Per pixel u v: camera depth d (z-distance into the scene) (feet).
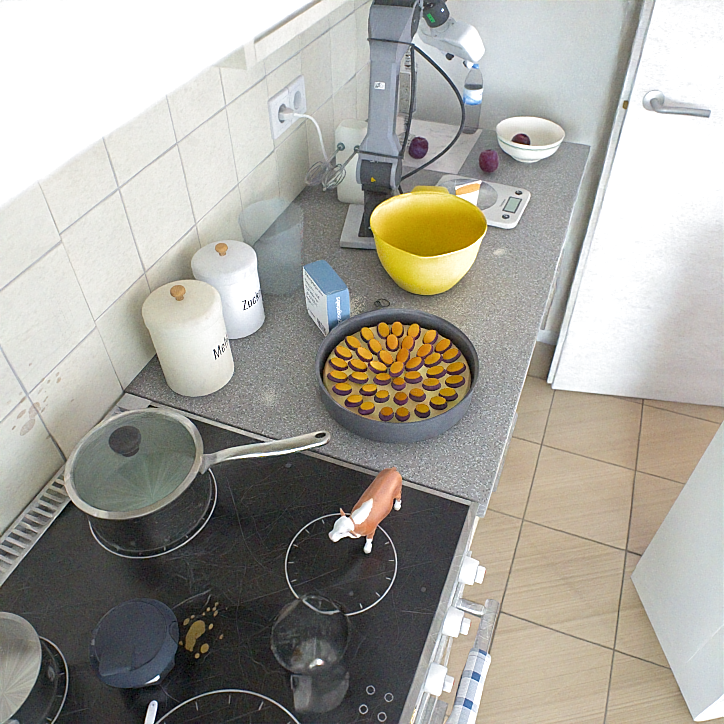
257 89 3.913
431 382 3.238
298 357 3.582
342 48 4.921
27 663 2.368
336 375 3.283
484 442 3.129
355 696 2.292
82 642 2.443
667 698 4.976
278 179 4.492
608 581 5.712
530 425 7.040
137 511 2.496
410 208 4.074
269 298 3.965
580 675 5.130
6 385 2.635
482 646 2.909
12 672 2.343
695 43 4.613
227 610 2.534
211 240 3.865
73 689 2.315
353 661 2.383
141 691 2.311
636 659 5.208
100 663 2.130
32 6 0.599
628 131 5.168
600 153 6.187
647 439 6.865
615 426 7.005
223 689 2.315
